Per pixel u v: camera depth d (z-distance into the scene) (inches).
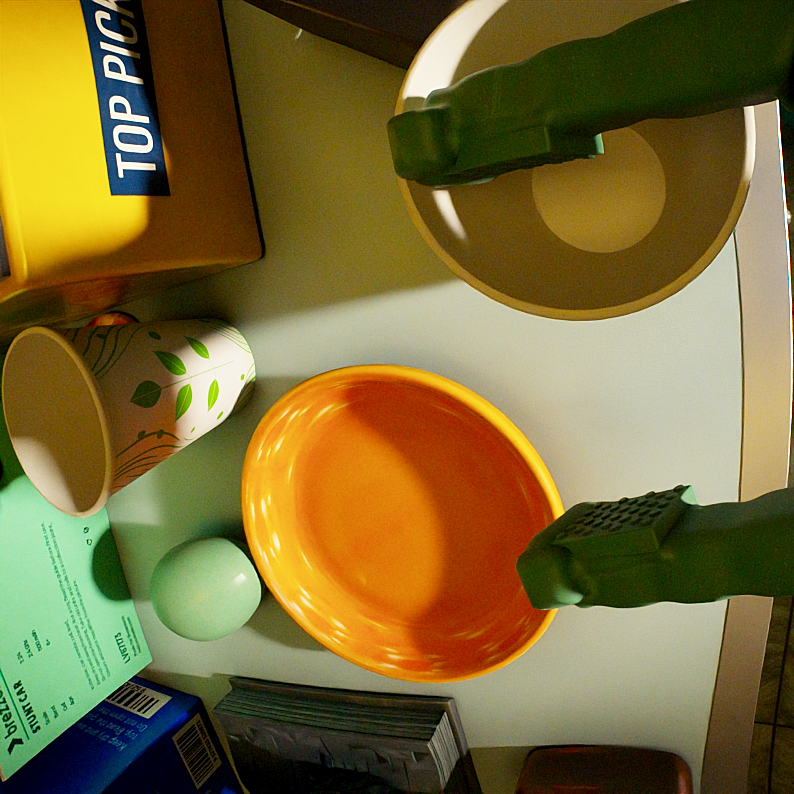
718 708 9.29
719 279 7.73
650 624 9.52
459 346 9.73
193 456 12.90
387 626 11.44
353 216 9.88
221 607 11.15
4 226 5.95
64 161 6.58
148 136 7.99
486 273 5.20
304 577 11.78
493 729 11.56
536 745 11.23
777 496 3.86
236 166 10.02
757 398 7.88
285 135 9.98
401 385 9.58
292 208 10.31
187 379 9.47
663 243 6.09
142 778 13.12
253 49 9.75
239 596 11.26
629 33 3.16
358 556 11.22
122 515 14.71
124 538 14.97
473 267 5.14
